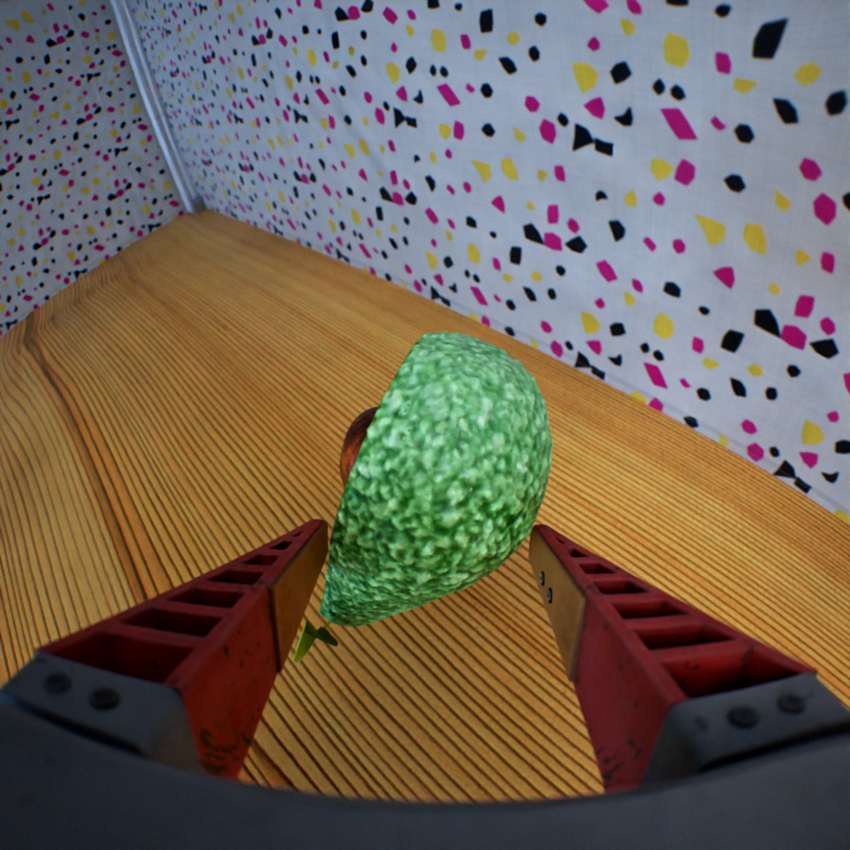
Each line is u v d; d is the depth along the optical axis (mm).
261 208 785
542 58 275
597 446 381
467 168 396
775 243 234
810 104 166
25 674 53
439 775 248
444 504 116
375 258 605
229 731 73
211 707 67
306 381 510
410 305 566
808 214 205
